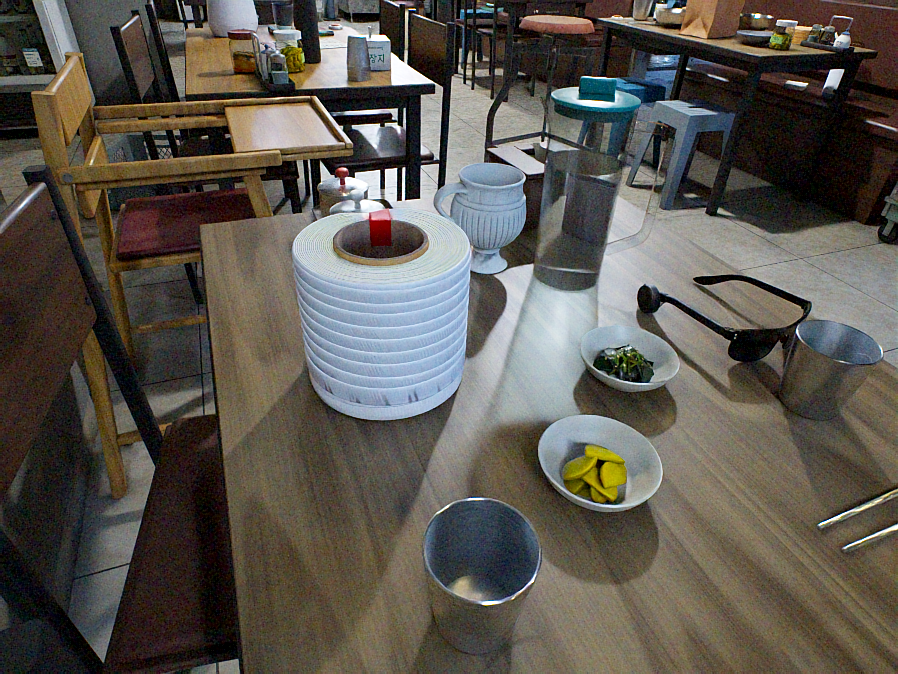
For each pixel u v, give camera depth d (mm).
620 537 435
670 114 2734
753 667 360
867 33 2870
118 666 611
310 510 446
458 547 383
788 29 2662
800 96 2977
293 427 519
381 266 469
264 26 4262
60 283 648
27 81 3160
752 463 502
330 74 1755
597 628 377
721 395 576
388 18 2357
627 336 621
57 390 618
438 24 1833
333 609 382
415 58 2067
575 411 549
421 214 556
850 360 552
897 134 2523
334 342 485
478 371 594
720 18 2656
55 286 636
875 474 496
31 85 3211
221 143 1623
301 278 476
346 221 539
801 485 483
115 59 3785
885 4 2804
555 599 393
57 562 1089
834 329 556
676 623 382
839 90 2673
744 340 601
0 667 216
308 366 546
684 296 733
